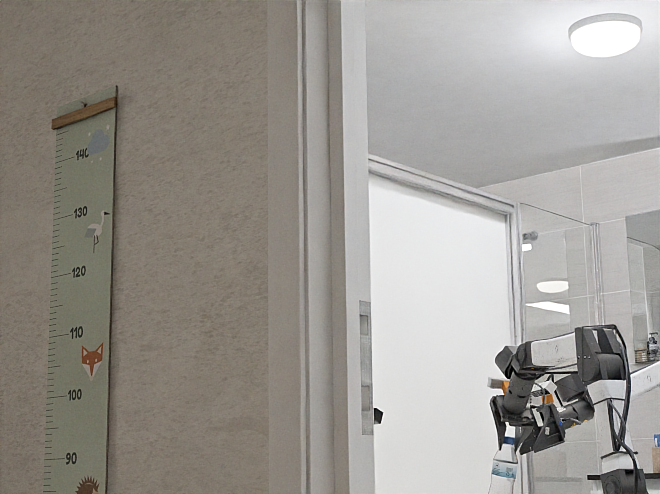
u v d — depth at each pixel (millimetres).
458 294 3648
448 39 3639
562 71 3926
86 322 1884
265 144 1677
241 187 1697
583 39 3510
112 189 1891
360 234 1657
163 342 1760
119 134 1910
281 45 1668
